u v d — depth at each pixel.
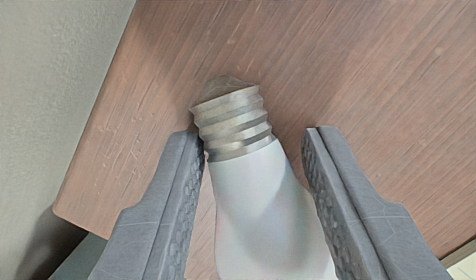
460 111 0.090
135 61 0.091
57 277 0.190
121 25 0.135
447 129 0.093
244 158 0.070
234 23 0.084
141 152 0.105
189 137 0.080
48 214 0.193
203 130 0.075
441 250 0.114
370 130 0.095
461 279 0.114
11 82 0.089
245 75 0.090
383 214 0.050
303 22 0.083
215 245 0.082
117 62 0.092
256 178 0.070
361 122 0.094
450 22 0.080
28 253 0.200
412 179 0.102
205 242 0.121
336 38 0.084
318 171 0.069
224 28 0.085
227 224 0.075
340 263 0.053
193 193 0.070
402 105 0.091
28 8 0.078
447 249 0.114
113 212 0.118
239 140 0.070
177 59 0.090
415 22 0.081
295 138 0.098
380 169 0.101
